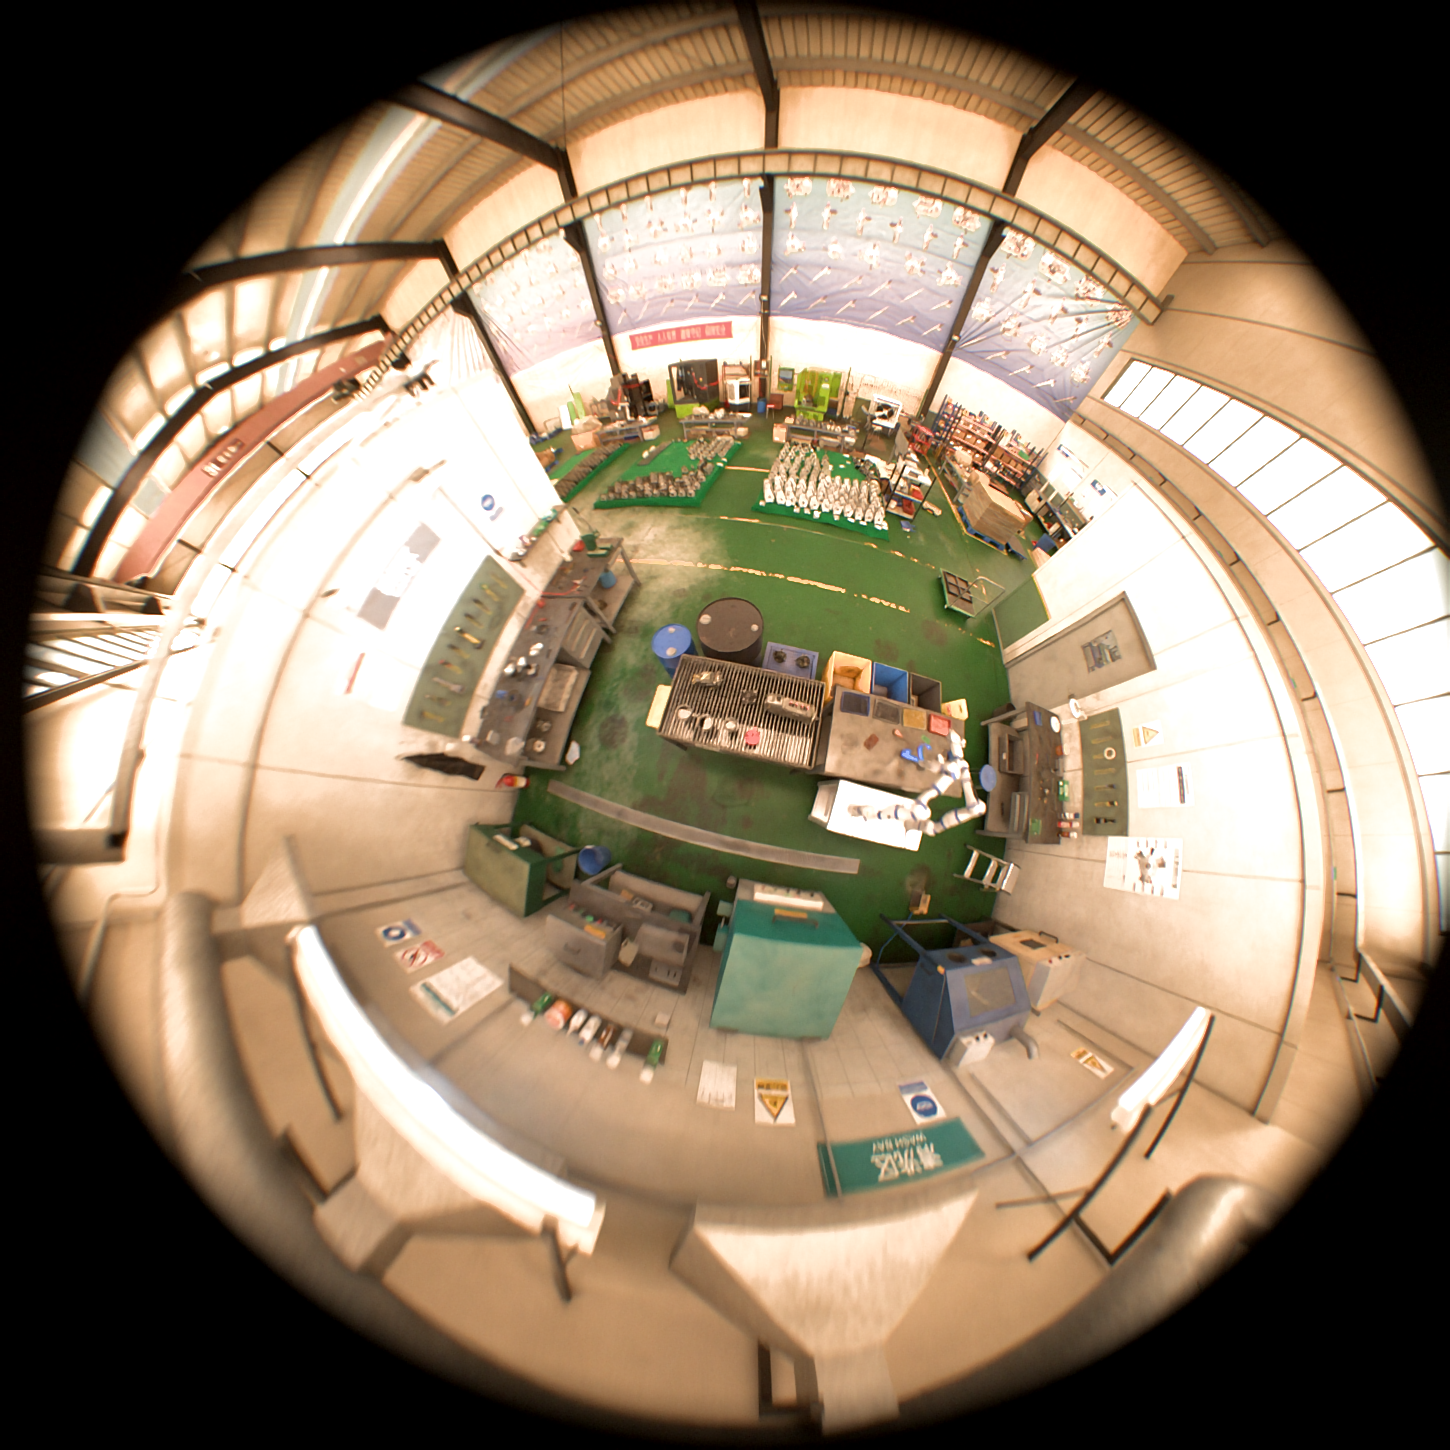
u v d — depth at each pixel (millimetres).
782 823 2540
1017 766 2393
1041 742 1893
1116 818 1051
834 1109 525
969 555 3689
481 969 817
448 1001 480
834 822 1867
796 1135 391
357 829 664
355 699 680
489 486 1168
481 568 1470
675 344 3743
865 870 2404
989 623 3250
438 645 1293
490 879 1501
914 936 2171
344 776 609
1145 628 862
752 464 4265
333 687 516
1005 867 1973
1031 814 1711
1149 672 863
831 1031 1158
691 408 4969
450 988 555
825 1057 914
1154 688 815
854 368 3999
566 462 4600
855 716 1949
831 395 4715
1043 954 1013
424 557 933
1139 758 935
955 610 3112
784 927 1481
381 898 675
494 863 1544
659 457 4238
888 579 3366
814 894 2038
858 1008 1405
